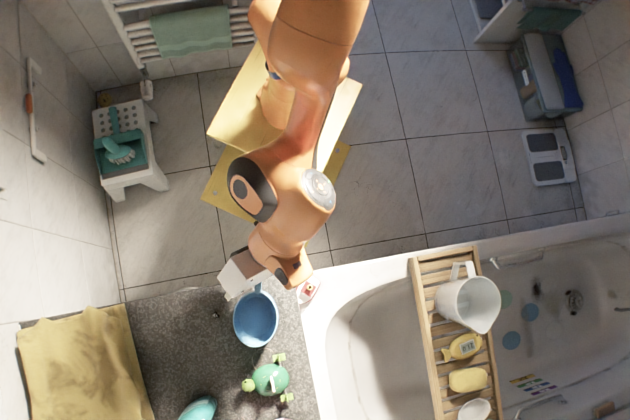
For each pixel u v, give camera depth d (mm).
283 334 964
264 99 1053
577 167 2016
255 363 951
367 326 1562
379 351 1620
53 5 1086
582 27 1737
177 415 918
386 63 1881
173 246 1699
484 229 1923
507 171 1958
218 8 1216
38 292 992
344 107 1140
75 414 858
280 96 948
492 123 1957
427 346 1230
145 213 1685
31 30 1085
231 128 1088
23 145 1000
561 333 1825
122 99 1683
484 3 1872
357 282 1242
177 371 922
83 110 1497
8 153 919
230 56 1669
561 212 2002
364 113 1852
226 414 936
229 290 748
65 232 1219
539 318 1808
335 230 1810
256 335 950
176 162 1713
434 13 1937
